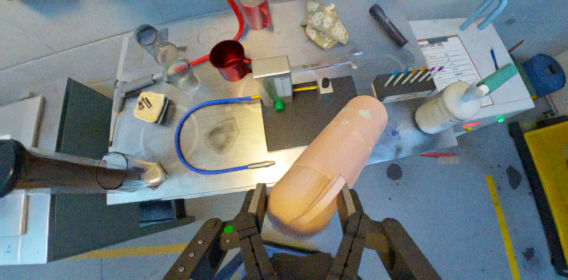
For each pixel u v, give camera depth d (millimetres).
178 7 593
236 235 124
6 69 615
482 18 780
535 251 1179
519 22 905
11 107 550
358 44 597
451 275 1168
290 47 596
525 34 1021
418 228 1261
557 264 1105
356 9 636
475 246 1212
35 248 442
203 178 496
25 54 584
